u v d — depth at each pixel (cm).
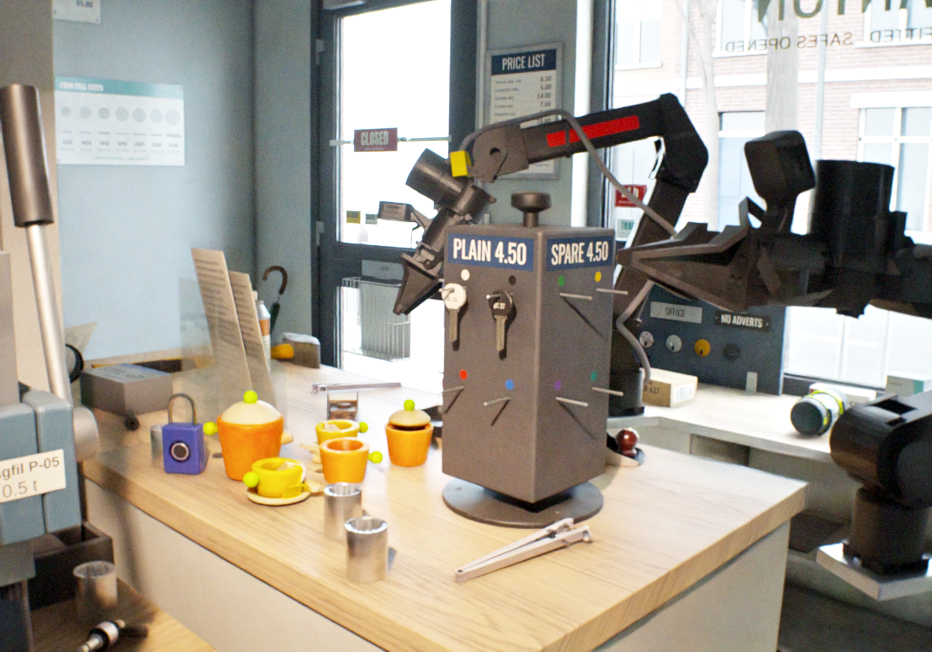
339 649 70.8
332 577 71.7
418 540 79.8
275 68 398.4
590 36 288.1
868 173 62.4
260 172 414.9
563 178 293.2
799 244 63.0
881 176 62.5
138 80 369.4
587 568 74.3
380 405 128.5
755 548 88.5
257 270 425.0
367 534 70.2
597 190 294.4
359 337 376.2
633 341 116.2
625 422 118.2
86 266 363.2
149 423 116.2
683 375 248.1
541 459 82.3
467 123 320.4
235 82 404.5
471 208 116.5
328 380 144.2
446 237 86.2
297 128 391.3
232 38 400.1
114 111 362.9
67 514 47.2
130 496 94.5
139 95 370.1
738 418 228.6
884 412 69.6
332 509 78.8
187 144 390.7
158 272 388.3
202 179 398.6
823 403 210.5
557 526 79.7
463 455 87.8
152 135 377.1
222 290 109.6
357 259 373.5
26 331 85.5
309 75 381.6
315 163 384.8
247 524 82.5
